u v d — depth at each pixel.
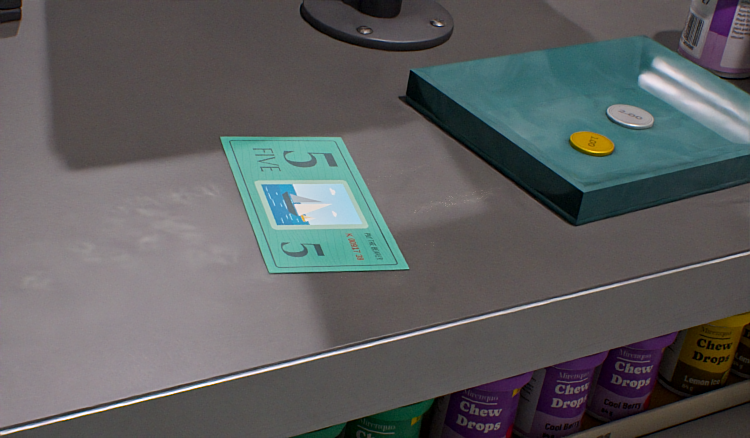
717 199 0.721
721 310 0.690
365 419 0.801
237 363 0.533
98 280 0.568
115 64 0.755
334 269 0.602
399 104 0.765
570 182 0.668
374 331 0.566
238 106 0.732
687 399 0.945
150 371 0.520
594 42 0.840
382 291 0.594
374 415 0.791
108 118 0.697
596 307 0.631
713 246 0.675
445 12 0.883
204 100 0.732
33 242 0.586
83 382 0.508
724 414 0.974
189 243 0.604
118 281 0.570
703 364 0.960
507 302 0.601
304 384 0.550
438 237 0.642
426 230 0.646
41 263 0.573
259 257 0.603
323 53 0.812
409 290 0.598
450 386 0.602
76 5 0.819
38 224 0.599
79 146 0.667
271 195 0.651
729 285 0.682
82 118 0.693
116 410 0.502
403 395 0.588
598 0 0.970
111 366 0.519
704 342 0.952
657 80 0.833
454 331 0.584
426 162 0.708
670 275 0.650
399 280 0.604
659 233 0.678
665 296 0.657
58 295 0.554
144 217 0.618
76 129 0.681
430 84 0.747
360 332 0.564
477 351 0.600
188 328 0.548
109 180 0.642
